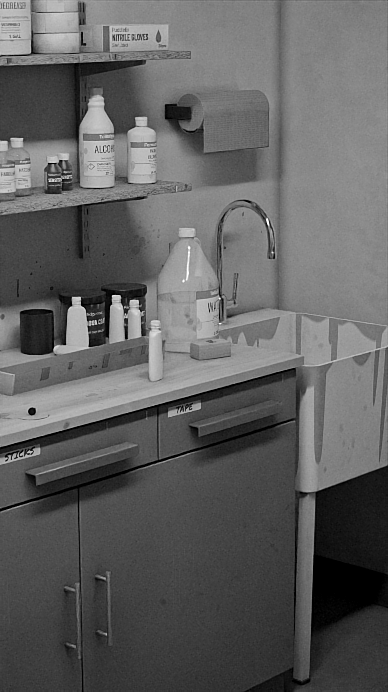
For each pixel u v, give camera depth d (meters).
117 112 4.162
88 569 3.435
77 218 4.105
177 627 3.688
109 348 3.790
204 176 4.454
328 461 4.075
